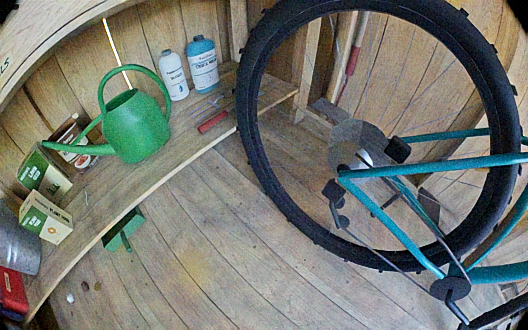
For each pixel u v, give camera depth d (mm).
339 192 355
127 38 508
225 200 717
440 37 119
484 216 151
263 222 669
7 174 238
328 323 458
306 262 585
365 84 661
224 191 738
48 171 363
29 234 273
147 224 651
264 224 664
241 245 622
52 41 93
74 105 487
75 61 380
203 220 670
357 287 520
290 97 778
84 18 118
